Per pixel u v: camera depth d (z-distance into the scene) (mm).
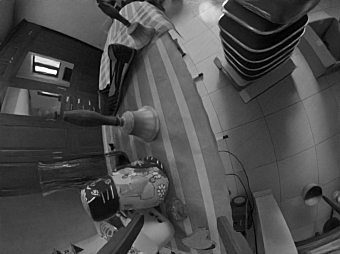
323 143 306
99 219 96
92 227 1372
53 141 1113
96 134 1731
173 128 193
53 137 1128
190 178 165
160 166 191
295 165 467
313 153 367
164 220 171
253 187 670
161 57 222
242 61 462
